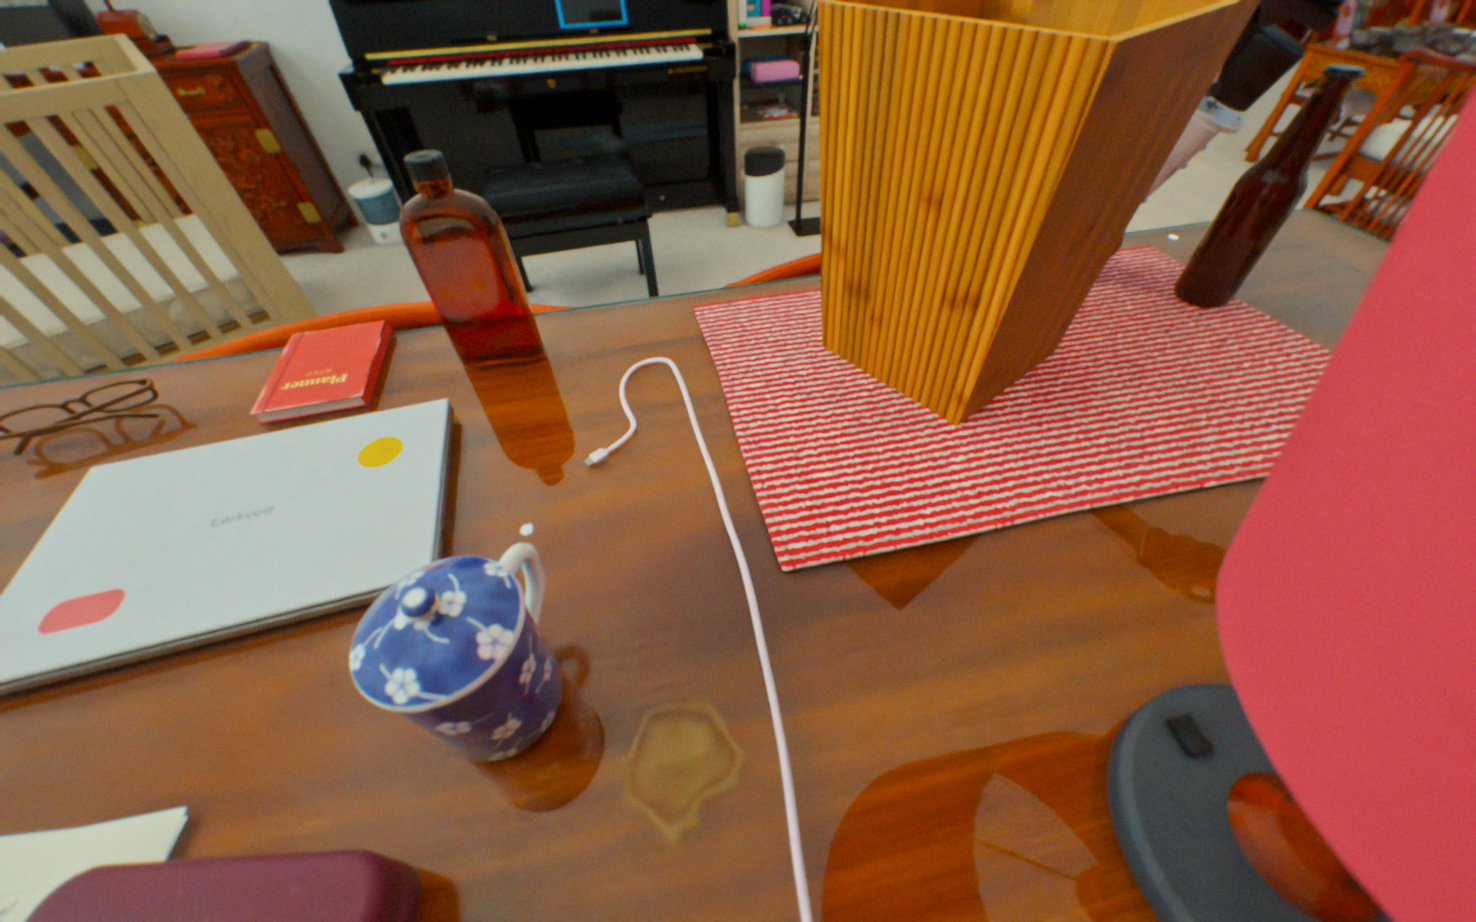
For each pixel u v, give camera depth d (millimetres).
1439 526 120
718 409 576
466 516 487
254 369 645
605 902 300
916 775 338
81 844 318
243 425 578
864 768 342
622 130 2577
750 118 2690
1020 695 369
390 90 2086
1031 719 359
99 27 2146
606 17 2188
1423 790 133
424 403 555
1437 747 127
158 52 2164
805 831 320
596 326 689
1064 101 325
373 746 358
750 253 2575
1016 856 309
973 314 453
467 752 323
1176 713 332
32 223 1421
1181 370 584
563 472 520
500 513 488
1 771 353
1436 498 120
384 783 343
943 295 466
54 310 1524
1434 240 127
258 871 266
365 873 265
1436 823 132
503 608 289
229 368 647
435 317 744
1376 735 142
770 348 630
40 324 1587
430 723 282
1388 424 133
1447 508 118
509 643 281
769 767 343
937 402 538
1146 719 330
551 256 2605
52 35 2043
